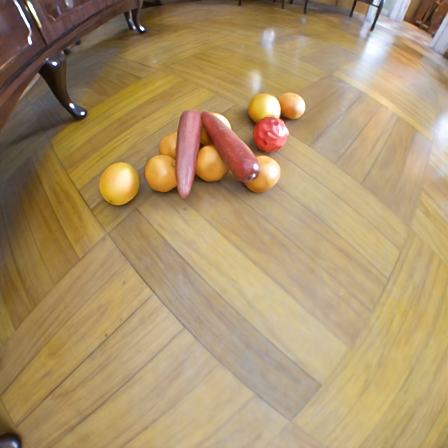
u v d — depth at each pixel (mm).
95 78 541
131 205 332
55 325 251
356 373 224
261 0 1108
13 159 404
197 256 297
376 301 263
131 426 200
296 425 201
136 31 760
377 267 284
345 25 902
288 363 237
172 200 334
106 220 321
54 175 367
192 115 297
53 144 410
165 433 198
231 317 263
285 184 345
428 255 288
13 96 219
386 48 770
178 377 231
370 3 757
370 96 485
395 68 631
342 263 289
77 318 258
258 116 364
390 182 351
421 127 443
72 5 265
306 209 325
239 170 263
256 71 509
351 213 322
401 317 250
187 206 329
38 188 356
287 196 335
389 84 541
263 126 321
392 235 305
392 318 251
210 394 223
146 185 347
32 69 235
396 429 178
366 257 291
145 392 221
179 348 247
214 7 947
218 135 284
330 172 357
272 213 323
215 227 314
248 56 557
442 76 735
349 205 329
